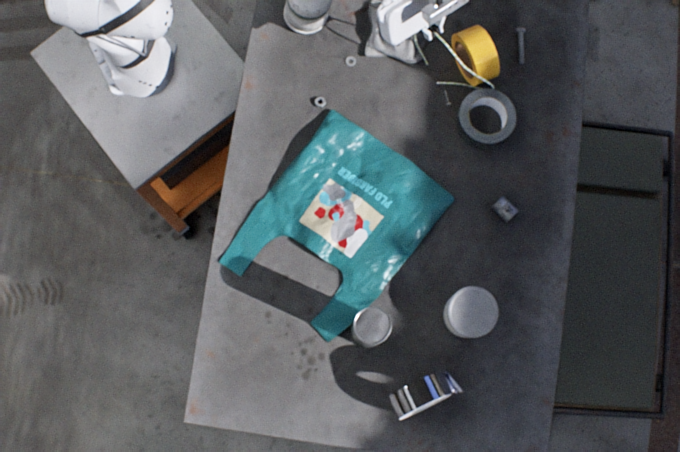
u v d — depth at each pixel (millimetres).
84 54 1870
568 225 1628
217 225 1621
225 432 2370
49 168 2498
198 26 1883
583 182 2389
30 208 2476
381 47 1666
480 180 1642
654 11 2609
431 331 1590
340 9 1701
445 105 1667
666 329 2349
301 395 1567
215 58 1870
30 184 2489
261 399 1565
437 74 1678
